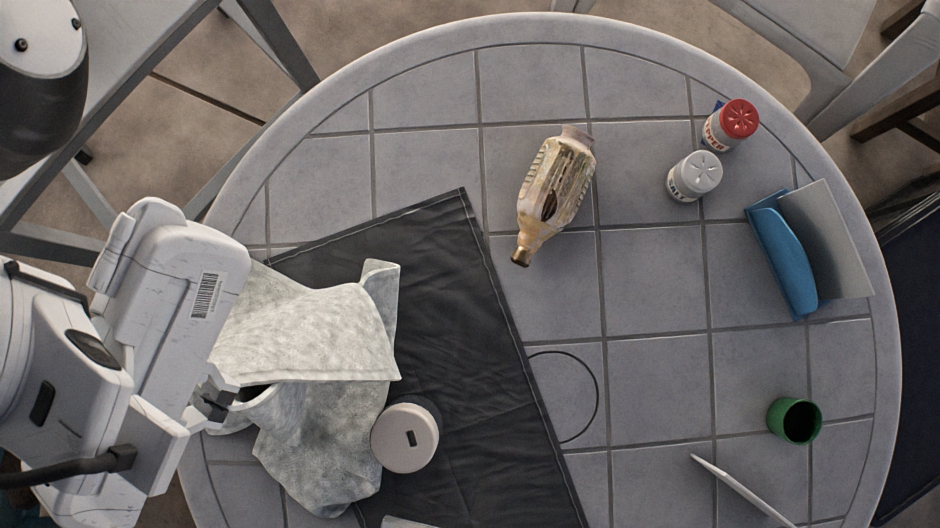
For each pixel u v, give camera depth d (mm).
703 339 772
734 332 773
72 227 1492
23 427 309
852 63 1534
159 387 415
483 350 769
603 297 777
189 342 423
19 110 267
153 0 792
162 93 1519
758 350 771
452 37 799
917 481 1038
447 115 791
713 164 714
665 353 771
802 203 724
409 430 650
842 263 690
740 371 769
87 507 394
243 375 519
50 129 288
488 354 768
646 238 781
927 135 1331
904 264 1069
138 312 386
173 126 1512
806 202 714
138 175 1503
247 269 440
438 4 1537
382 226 779
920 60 953
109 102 805
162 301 400
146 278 384
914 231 1074
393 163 787
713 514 756
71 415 304
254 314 758
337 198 783
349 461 716
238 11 1322
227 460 758
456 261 777
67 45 286
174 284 403
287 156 788
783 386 768
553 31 801
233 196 783
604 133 791
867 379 768
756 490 757
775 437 763
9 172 292
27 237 855
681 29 1536
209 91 1519
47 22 276
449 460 759
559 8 1460
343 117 791
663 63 798
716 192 786
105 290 380
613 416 765
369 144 789
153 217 390
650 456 761
